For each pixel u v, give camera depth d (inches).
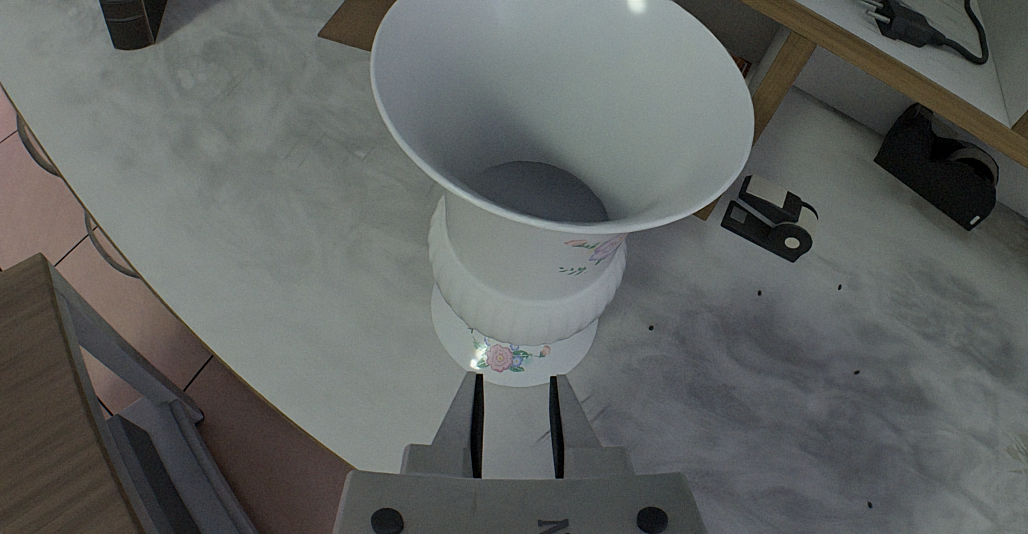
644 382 14.06
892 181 25.79
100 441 8.73
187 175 10.94
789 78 15.11
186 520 14.57
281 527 21.03
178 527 13.35
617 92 11.45
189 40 13.48
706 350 15.61
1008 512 14.99
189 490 16.24
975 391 18.51
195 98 12.45
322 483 24.59
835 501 13.51
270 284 10.69
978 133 14.52
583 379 13.36
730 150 9.07
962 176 24.40
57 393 8.38
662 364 14.67
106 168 9.31
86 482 7.51
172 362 23.21
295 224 12.13
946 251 23.77
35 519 5.76
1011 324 22.04
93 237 15.25
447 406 11.18
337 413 9.64
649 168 10.89
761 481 13.22
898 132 24.93
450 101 9.26
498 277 9.42
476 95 10.13
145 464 14.14
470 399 4.94
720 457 13.32
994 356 20.22
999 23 18.36
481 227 8.21
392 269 12.87
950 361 19.14
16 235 19.08
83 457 7.89
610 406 13.14
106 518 7.31
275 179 12.59
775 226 18.76
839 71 26.86
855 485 14.11
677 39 10.99
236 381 25.49
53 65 9.48
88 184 8.68
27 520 5.58
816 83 27.55
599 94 11.56
